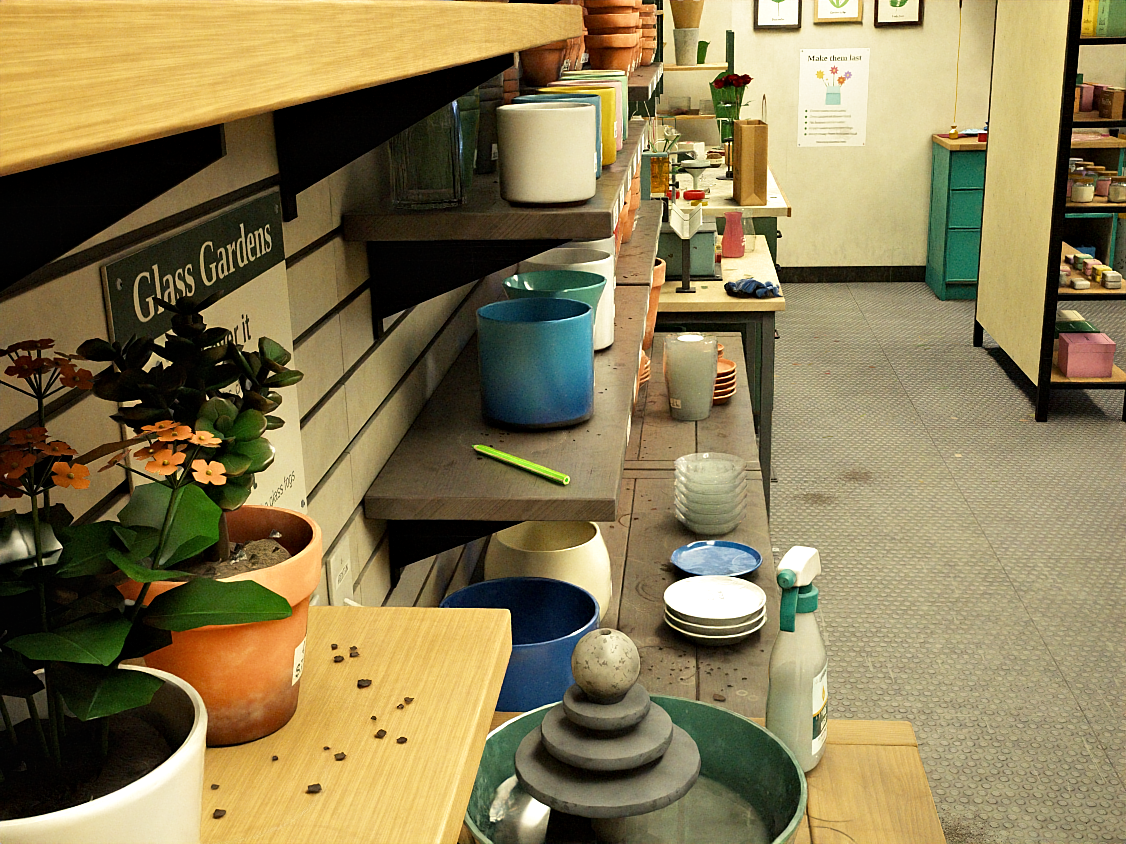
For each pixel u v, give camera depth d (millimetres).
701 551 2227
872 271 8103
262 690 616
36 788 425
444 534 1600
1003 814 2778
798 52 7769
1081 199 5185
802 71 7797
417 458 1589
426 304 1826
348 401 1414
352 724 639
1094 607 3709
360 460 1466
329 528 1342
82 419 798
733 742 1276
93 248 830
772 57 7791
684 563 2181
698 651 1916
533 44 860
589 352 1682
